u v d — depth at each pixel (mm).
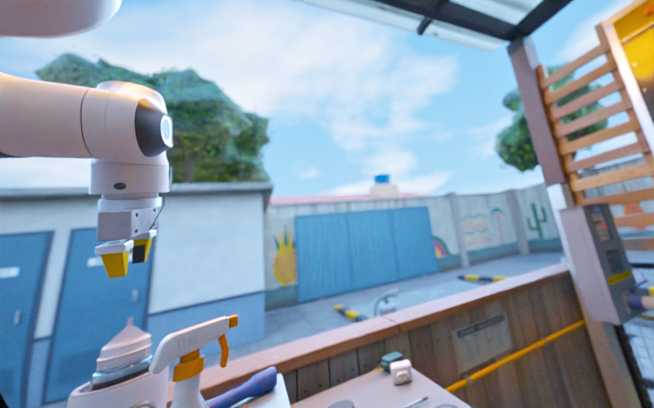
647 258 6812
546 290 1378
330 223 7974
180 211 4467
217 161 8788
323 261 7579
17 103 315
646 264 1396
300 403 721
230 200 4843
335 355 847
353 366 862
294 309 6666
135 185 429
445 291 6581
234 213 4815
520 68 2005
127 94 378
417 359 965
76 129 337
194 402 372
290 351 826
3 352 3322
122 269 413
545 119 1838
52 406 3326
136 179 430
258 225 4941
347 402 650
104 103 352
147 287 4026
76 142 343
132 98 374
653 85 1368
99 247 388
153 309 4013
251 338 4431
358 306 6027
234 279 4547
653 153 1362
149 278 4061
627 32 1460
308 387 792
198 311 4224
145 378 446
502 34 1968
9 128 313
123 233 407
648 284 4583
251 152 10430
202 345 393
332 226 7976
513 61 2057
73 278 3737
